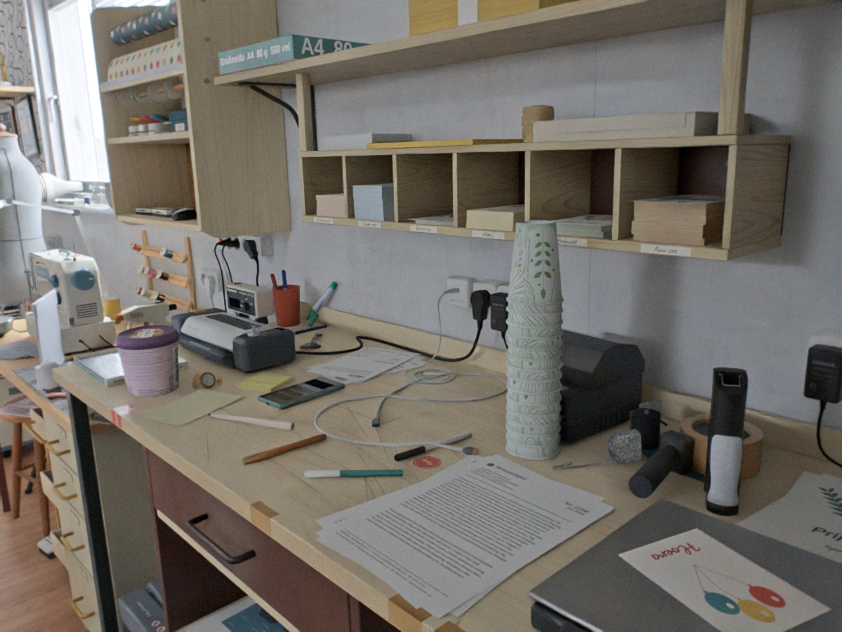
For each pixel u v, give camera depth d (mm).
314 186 1516
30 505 2741
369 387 1300
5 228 2705
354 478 934
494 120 1299
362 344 1574
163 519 1192
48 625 2024
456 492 884
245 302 1899
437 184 1344
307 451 1024
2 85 3429
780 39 921
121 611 1582
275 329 1457
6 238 2718
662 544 690
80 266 2143
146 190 2165
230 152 1720
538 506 844
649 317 1133
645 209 928
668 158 1020
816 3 866
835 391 877
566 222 1028
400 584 697
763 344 1006
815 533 766
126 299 2909
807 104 910
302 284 1886
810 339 918
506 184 1249
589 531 789
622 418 1081
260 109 1759
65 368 1472
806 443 963
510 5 993
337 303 1780
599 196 1154
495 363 1373
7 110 3753
